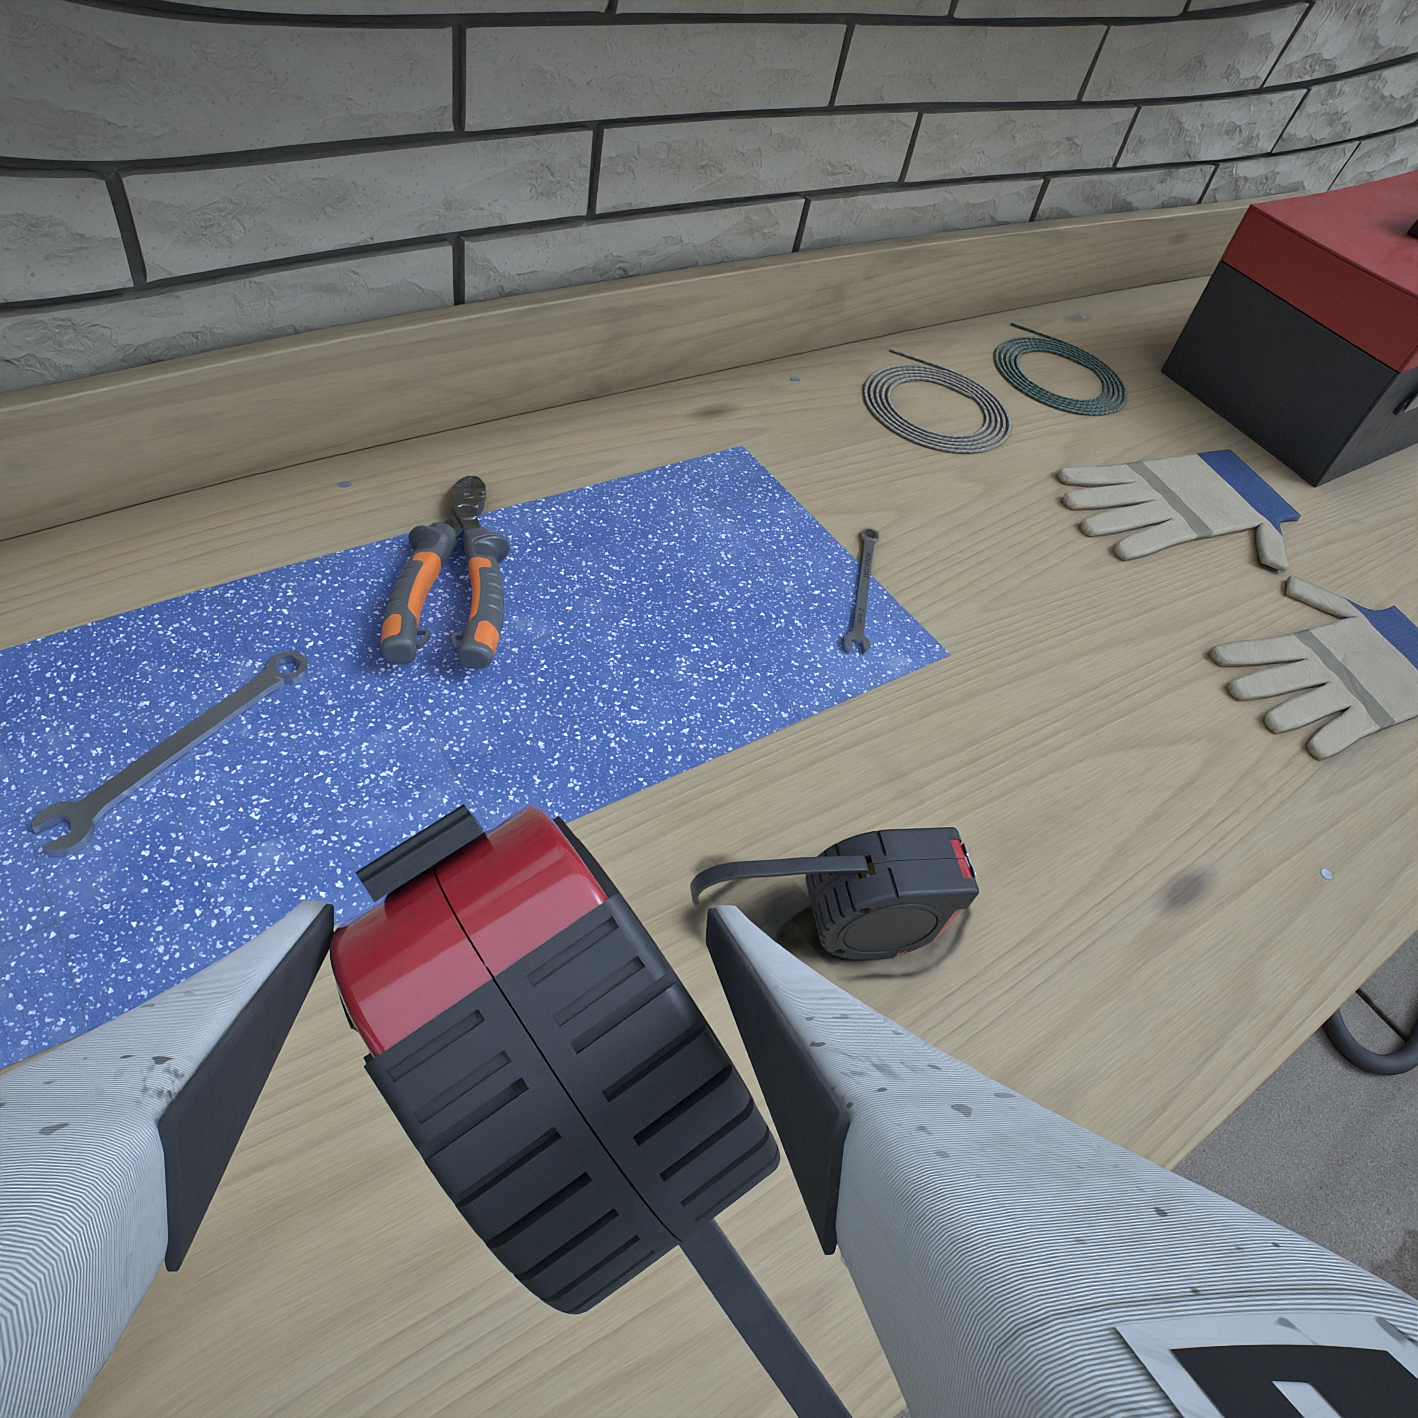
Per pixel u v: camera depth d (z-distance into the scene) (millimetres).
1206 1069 509
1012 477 828
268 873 492
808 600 688
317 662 582
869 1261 80
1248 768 656
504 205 659
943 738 627
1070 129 905
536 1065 123
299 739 546
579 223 706
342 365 653
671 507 727
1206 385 965
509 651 612
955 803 595
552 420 771
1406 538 885
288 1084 431
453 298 688
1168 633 732
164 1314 368
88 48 479
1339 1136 1446
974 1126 85
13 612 568
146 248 549
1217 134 1038
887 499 779
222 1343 365
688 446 780
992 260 951
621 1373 382
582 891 129
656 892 522
